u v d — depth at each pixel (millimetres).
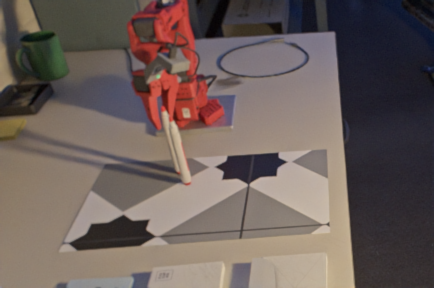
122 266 883
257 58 1506
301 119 1237
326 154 1120
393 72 3368
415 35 3819
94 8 1512
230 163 1104
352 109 3019
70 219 981
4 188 1061
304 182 1047
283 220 960
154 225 959
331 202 998
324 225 947
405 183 2471
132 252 908
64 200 1025
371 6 4305
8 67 1384
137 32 959
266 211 981
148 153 1144
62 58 1427
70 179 1078
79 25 1535
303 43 1579
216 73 1438
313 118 1239
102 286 839
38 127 1242
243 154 1131
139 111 1288
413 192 2418
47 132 1223
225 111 1252
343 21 4068
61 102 1334
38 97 1336
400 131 2823
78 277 867
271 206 992
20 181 1078
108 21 1535
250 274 839
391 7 4274
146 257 898
